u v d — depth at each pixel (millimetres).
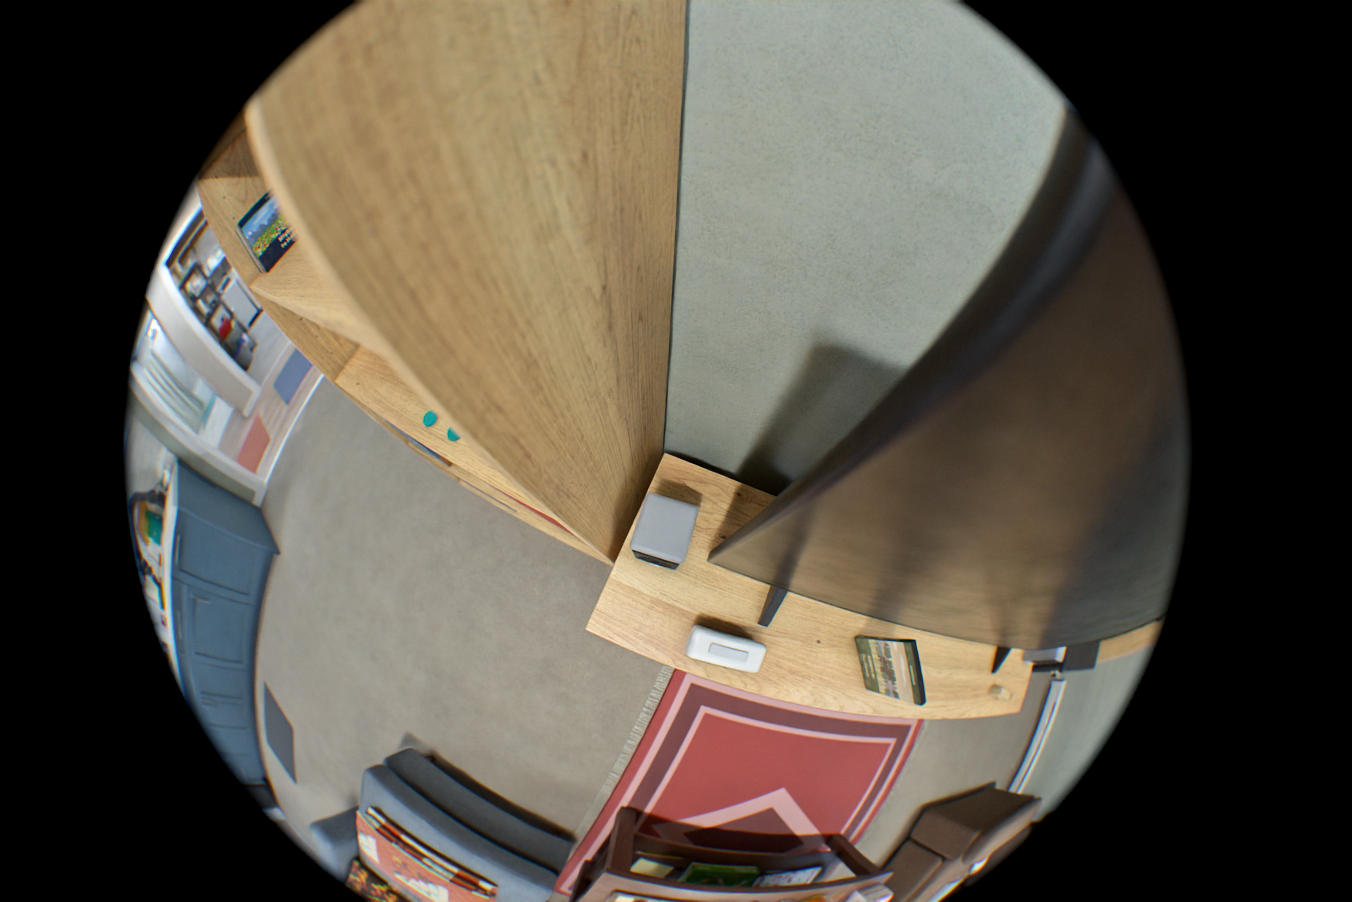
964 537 149
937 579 224
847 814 629
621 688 953
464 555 1129
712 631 518
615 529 644
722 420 663
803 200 249
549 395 227
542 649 1000
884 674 440
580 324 228
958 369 74
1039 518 95
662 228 291
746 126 204
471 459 458
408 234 78
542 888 281
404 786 439
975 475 105
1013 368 60
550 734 859
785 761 803
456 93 55
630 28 87
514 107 81
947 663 492
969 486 113
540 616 1051
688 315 458
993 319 55
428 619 1007
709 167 257
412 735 766
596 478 406
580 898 266
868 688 487
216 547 501
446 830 358
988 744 607
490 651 981
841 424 512
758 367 491
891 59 80
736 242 326
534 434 226
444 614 1023
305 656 797
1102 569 70
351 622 944
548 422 240
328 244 51
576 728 878
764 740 851
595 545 528
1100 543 64
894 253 245
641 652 552
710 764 816
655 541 488
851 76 116
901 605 355
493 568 1115
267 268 198
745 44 126
